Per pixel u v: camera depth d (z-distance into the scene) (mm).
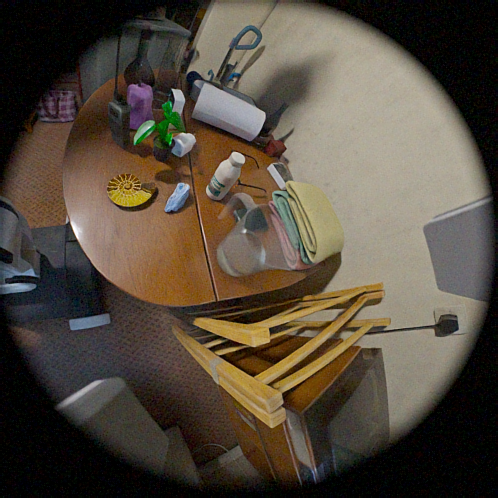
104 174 300
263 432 426
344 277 558
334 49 408
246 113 475
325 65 462
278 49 623
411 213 359
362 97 398
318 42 446
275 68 673
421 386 296
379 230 444
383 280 440
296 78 589
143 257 299
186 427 678
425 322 324
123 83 397
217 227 406
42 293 473
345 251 549
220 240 398
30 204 615
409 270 373
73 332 596
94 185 282
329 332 302
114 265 266
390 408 361
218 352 438
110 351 666
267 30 643
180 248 343
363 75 367
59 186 745
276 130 752
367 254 483
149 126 277
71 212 244
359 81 386
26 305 413
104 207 284
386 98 338
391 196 401
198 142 471
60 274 545
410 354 348
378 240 449
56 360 493
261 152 620
